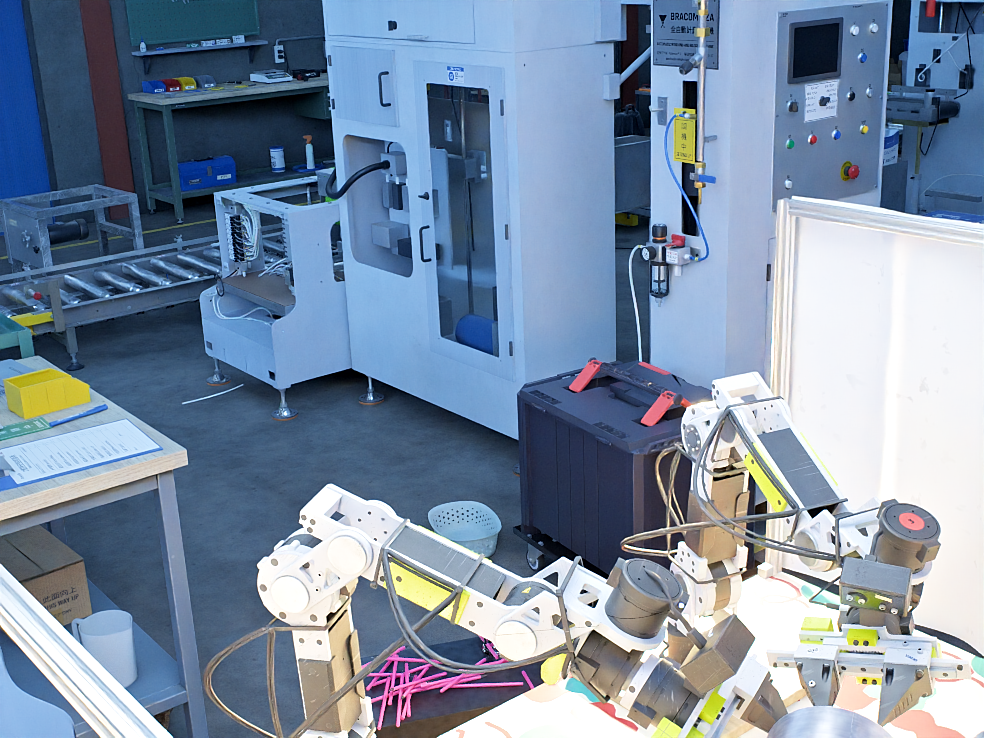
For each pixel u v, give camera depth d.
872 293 1.841
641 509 3.163
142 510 4.255
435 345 4.602
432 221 4.431
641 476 3.133
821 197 3.707
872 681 1.299
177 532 2.740
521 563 3.785
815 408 1.970
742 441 1.496
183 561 2.767
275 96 8.907
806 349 1.951
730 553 1.683
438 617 3.504
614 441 3.176
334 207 4.937
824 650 1.297
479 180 4.775
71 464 2.611
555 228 4.165
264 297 5.061
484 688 2.738
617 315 6.185
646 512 3.171
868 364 1.878
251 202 5.051
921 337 1.778
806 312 1.934
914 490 1.847
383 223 4.927
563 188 4.146
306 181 5.448
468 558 1.266
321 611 1.274
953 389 1.767
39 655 0.764
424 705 2.686
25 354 3.347
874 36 3.685
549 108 4.029
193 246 8.003
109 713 0.681
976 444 1.761
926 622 1.894
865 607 1.282
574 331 4.330
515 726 1.701
